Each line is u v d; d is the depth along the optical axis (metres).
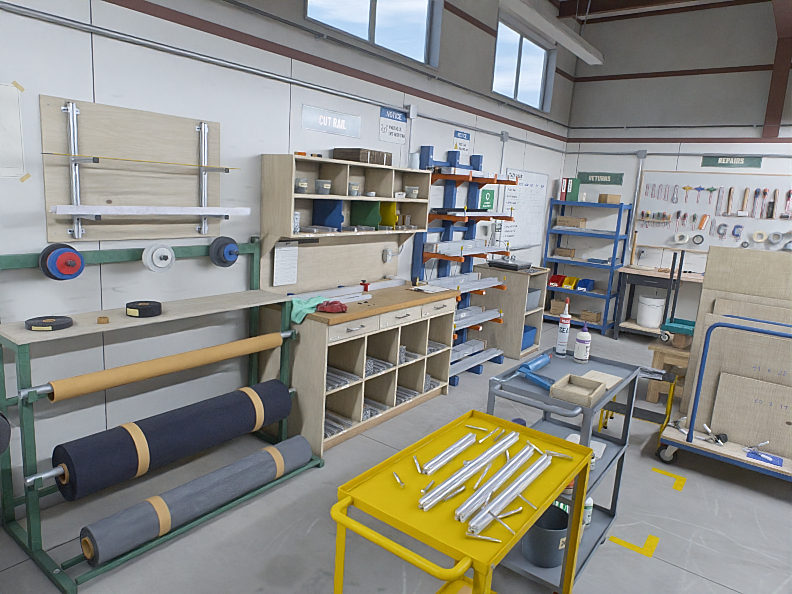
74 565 2.316
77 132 2.505
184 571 2.323
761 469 3.215
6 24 2.242
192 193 3.022
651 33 6.628
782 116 5.949
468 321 5.109
